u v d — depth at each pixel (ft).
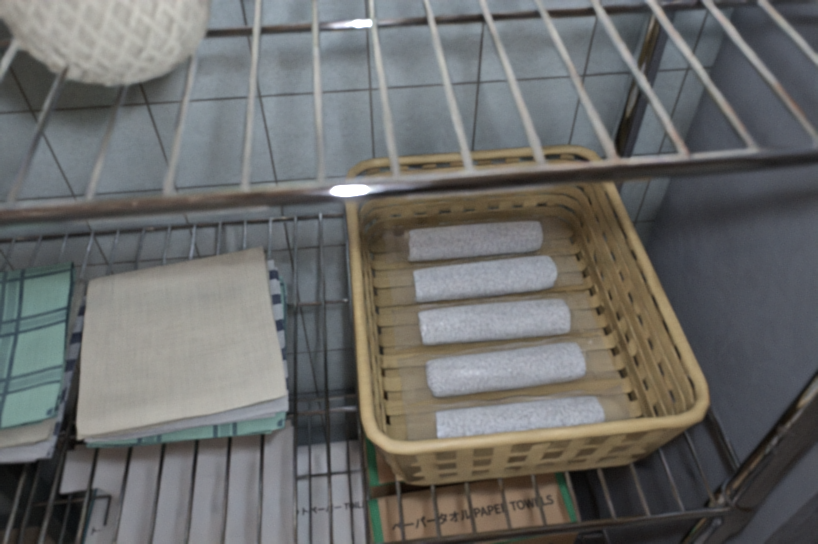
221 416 1.725
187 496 2.870
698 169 0.785
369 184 0.758
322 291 2.115
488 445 1.451
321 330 2.890
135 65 0.810
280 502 2.850
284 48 1.908
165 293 1.930
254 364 1.764
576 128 2.227
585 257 2.144
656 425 1.473
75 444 3.237
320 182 0.760
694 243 2.298
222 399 1.684
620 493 3.198
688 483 2.489
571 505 2.498
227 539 2.749
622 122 2.125
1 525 3.951
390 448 1.442
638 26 1.973
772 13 1.011
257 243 2.466
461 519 2.465
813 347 1.730
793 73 1.720
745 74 1.926
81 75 0.819
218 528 2.779
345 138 2.160
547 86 2.094
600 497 3.492
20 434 1.690
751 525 2.089
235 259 2.005
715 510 1.647
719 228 2.132
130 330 1.850
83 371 1.748
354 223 1.889
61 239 2.353
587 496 3.709
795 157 0.791
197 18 0.843
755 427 2.023
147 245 2.416
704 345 2.288
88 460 2.980
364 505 1.660
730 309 2.107
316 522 2.991
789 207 1.780
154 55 0.813
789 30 0.977
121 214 0.743
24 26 0.760
